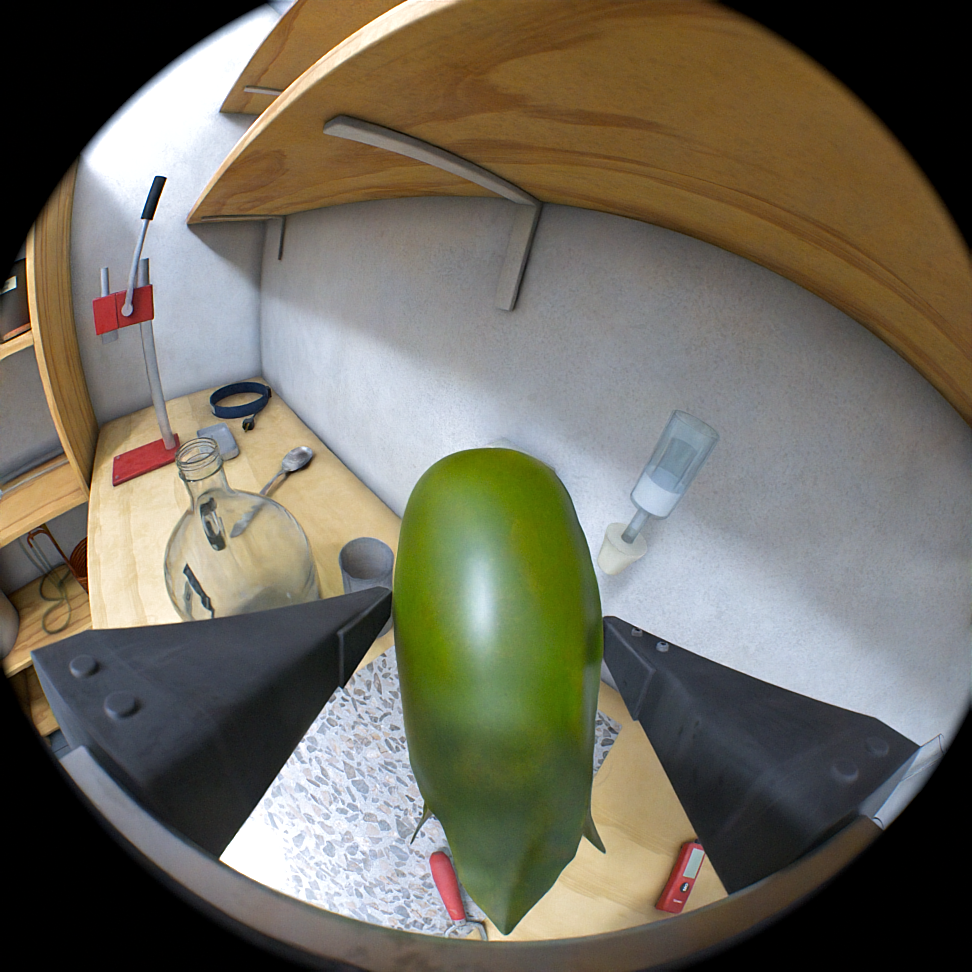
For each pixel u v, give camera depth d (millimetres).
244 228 605
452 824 54
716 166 79
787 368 186
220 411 677
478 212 296
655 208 165
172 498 451
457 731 60
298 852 152
